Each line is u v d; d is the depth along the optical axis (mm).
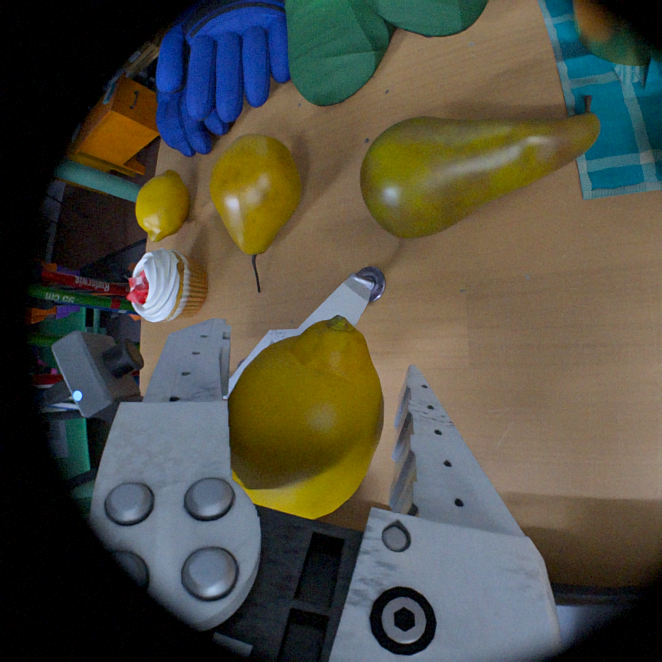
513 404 175
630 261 157
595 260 164
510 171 151
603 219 164
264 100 252
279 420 77
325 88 231
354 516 209
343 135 240
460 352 190
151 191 274
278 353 87
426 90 214
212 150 310
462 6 171
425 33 181
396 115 222
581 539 154
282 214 225
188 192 320
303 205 250
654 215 153
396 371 205
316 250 240
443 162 145
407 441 81
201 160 316
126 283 733
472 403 184
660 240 151
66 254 2419
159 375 69
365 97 235
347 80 225
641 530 142
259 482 78
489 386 181
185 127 290
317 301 236
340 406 80
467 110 200
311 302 238
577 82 172
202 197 308
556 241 173
